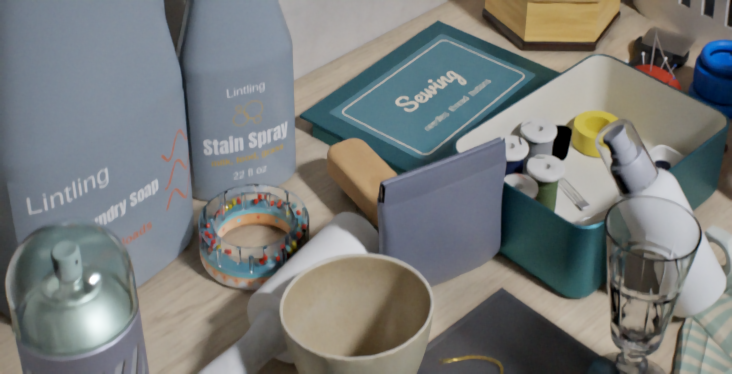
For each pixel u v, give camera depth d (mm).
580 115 1023
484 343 831
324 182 978
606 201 960
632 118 1021
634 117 1019
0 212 784
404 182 810
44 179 770
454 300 869
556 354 824
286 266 819
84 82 768
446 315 857
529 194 888
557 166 916
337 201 959
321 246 830
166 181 859
